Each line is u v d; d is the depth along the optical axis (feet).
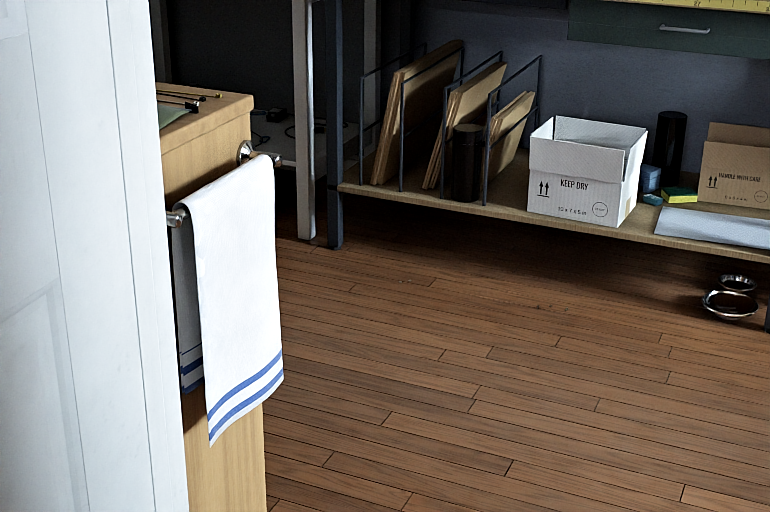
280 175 11.683
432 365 7.876
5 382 2.946
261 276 4.652
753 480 6.612
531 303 8.845
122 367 3.505
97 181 3.208
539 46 10.183
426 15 10.535
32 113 2.871
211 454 4.952
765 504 6.395
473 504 6.355
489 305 8.802
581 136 9.163
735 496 6.460
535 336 8.313
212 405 4.483
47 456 3.190
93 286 3.272
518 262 9.609
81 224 3.162
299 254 9.718
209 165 4.491
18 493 3.080
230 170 4.658
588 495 6.450
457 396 7.480
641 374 7.791
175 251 4.187
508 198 9.263
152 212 3.797
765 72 9.433
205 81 11.904
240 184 4.382
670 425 7.171
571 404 7.399
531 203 8.938
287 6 11.129
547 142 8.615
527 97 9.709
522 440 6.985
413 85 9.340
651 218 8.867
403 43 10.543
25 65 2.814
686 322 8.562
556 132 9.255
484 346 8.154
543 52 10.189
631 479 6.605
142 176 3.641
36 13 2.825
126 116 3.500
